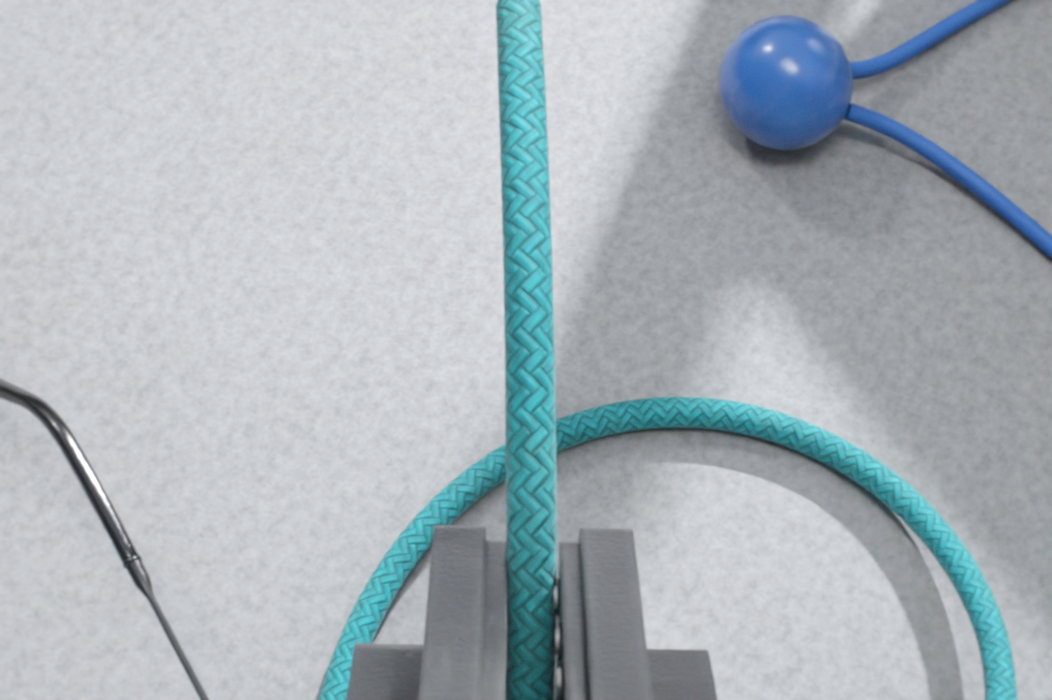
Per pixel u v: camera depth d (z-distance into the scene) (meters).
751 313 0.324
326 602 0.301
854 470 0.309
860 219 0.333
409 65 0.341
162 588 0.301
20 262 0.323
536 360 0.192
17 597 0.299
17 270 0.322
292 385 0.316
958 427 0.318
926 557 0.308
